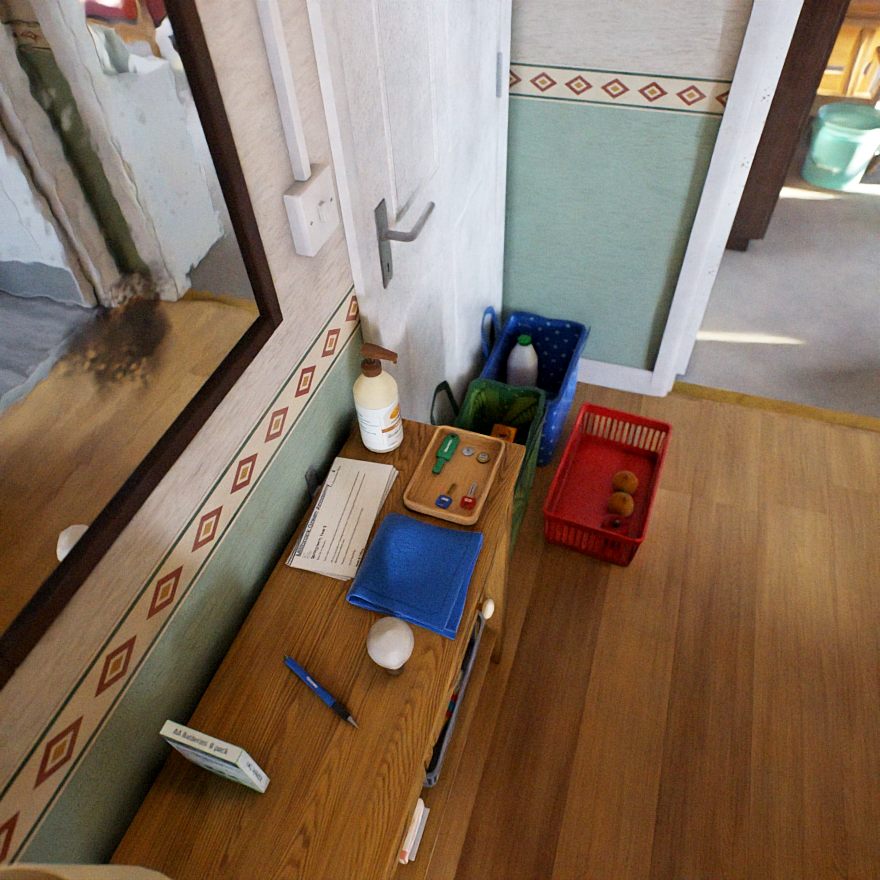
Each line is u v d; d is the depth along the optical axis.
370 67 0.964
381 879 0.716
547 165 1.826
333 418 1.109
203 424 0.726
